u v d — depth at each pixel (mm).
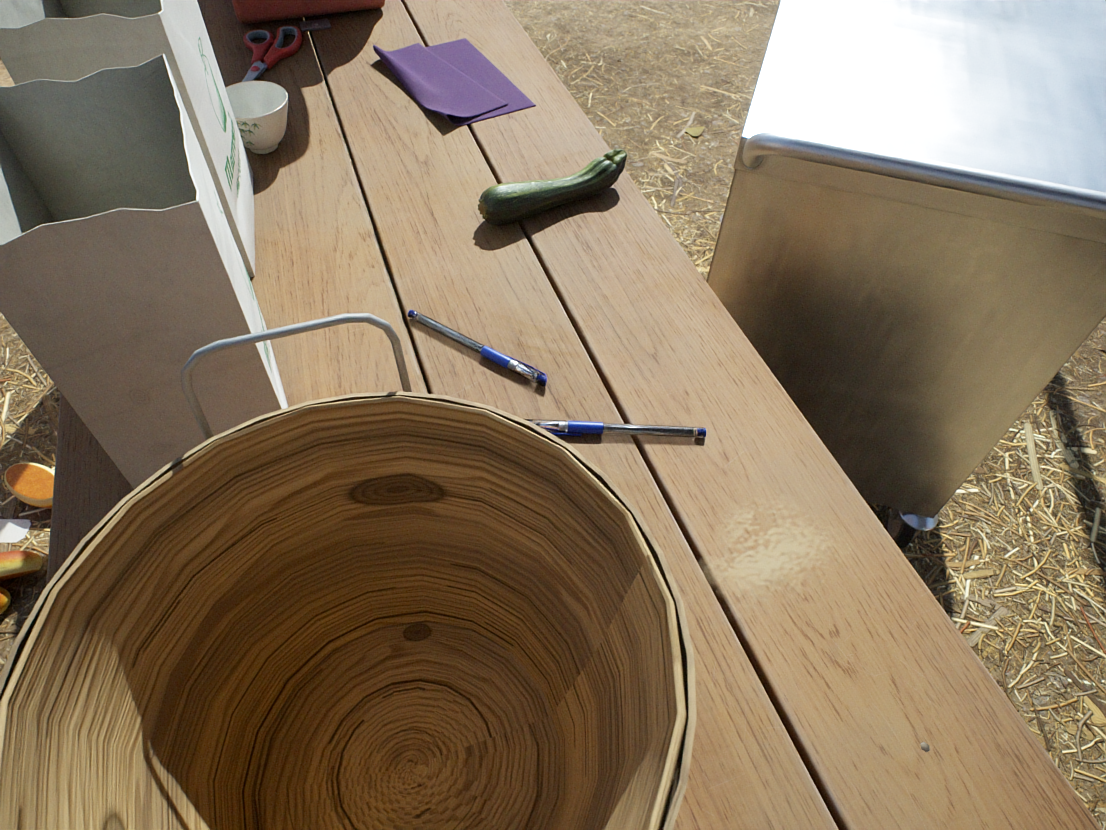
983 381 1067
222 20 1034
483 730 443
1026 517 1511
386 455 391
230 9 1056
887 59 1043
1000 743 451
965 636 1348
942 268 956
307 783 422
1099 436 1650
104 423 462
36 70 525
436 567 451
